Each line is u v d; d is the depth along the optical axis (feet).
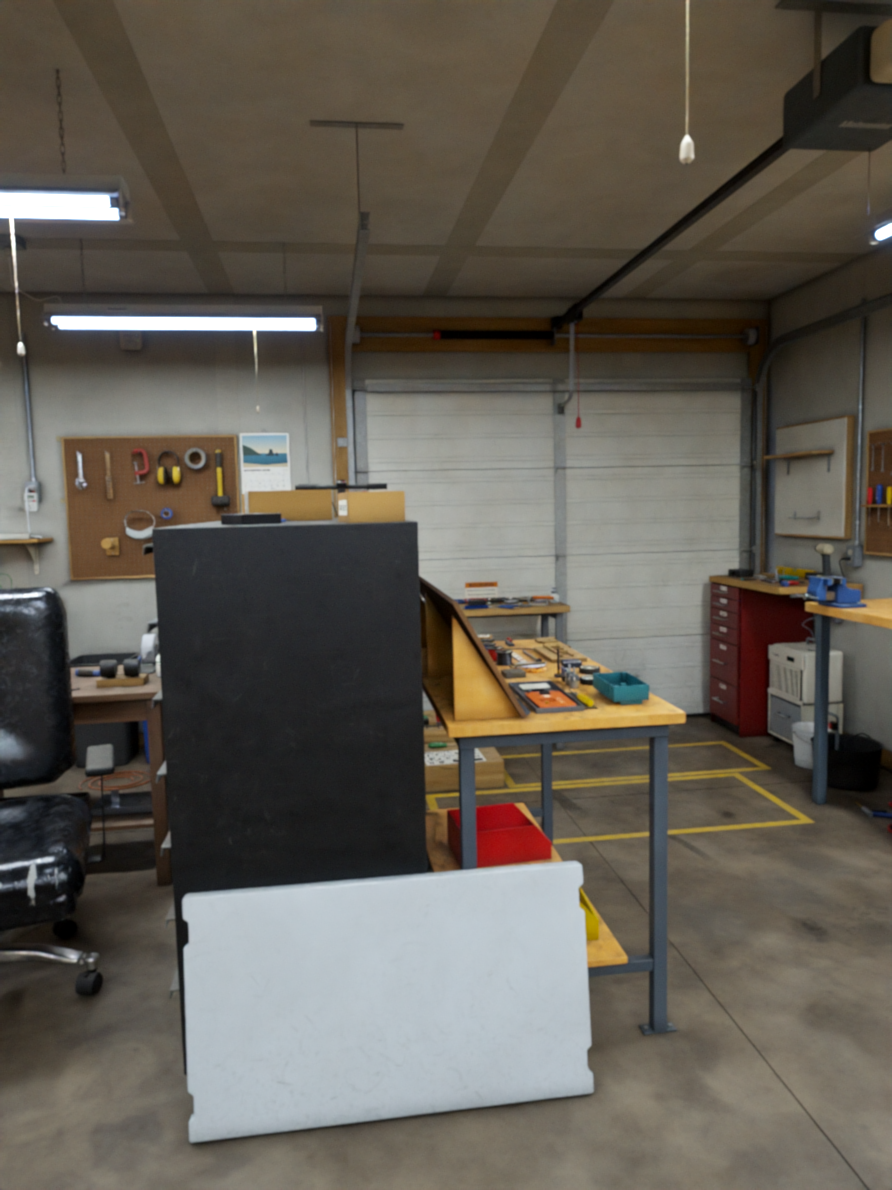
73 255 13.077
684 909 9.288
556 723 6.629
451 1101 6.250
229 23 6.964
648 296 16.571
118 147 9.267
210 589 6.009
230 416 15.853
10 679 8.626
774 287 16.103
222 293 15.556
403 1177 5.666
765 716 15.965
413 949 6.270
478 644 6.545
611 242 13.074
